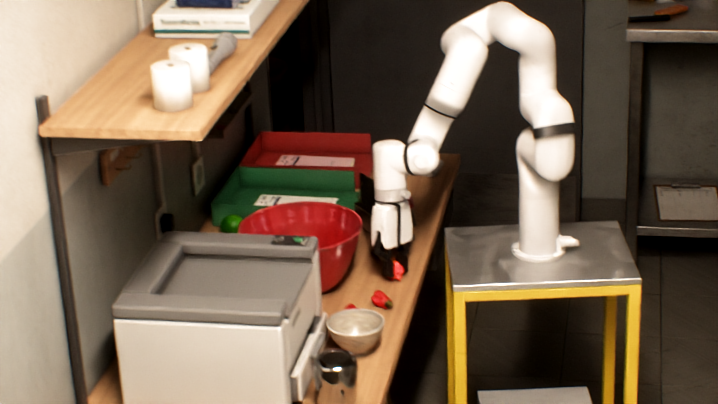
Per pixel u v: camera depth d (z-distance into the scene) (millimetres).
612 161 5476
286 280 3049
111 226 3164
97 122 2721
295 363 3056
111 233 3165
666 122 5379
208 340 2889
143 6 3277
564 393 3830
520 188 3501
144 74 2970
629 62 5316
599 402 4400
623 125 5413
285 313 2879
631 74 4838
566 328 4835
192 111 2754
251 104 4209
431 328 4870
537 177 3472
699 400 4386
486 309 4977
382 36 5261
